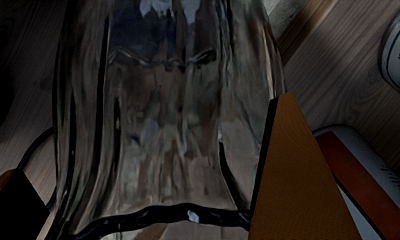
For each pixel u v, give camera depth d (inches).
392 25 12.32
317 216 3.04
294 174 3.43
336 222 2.94
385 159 15.92
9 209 5.04
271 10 21.13
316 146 3.58
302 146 3.64
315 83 12.87
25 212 5.23
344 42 12.33
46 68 19.62
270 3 21.04
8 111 20.19
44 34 18.69
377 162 13.34
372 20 12.17
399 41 12.19
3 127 20.56
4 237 4.93
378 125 14.77
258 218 3.23
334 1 11.47
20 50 18.74
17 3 17.53
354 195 12.72
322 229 2.94
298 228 3.02
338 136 13.75
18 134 21.03
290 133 3.83
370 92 13.78
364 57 12.88
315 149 3.56
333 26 11.90
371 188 12.70
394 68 12.54
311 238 2.92
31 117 20.76
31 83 19.79
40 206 5.44
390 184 12.81
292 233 3.01
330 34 12.02
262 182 3.50
